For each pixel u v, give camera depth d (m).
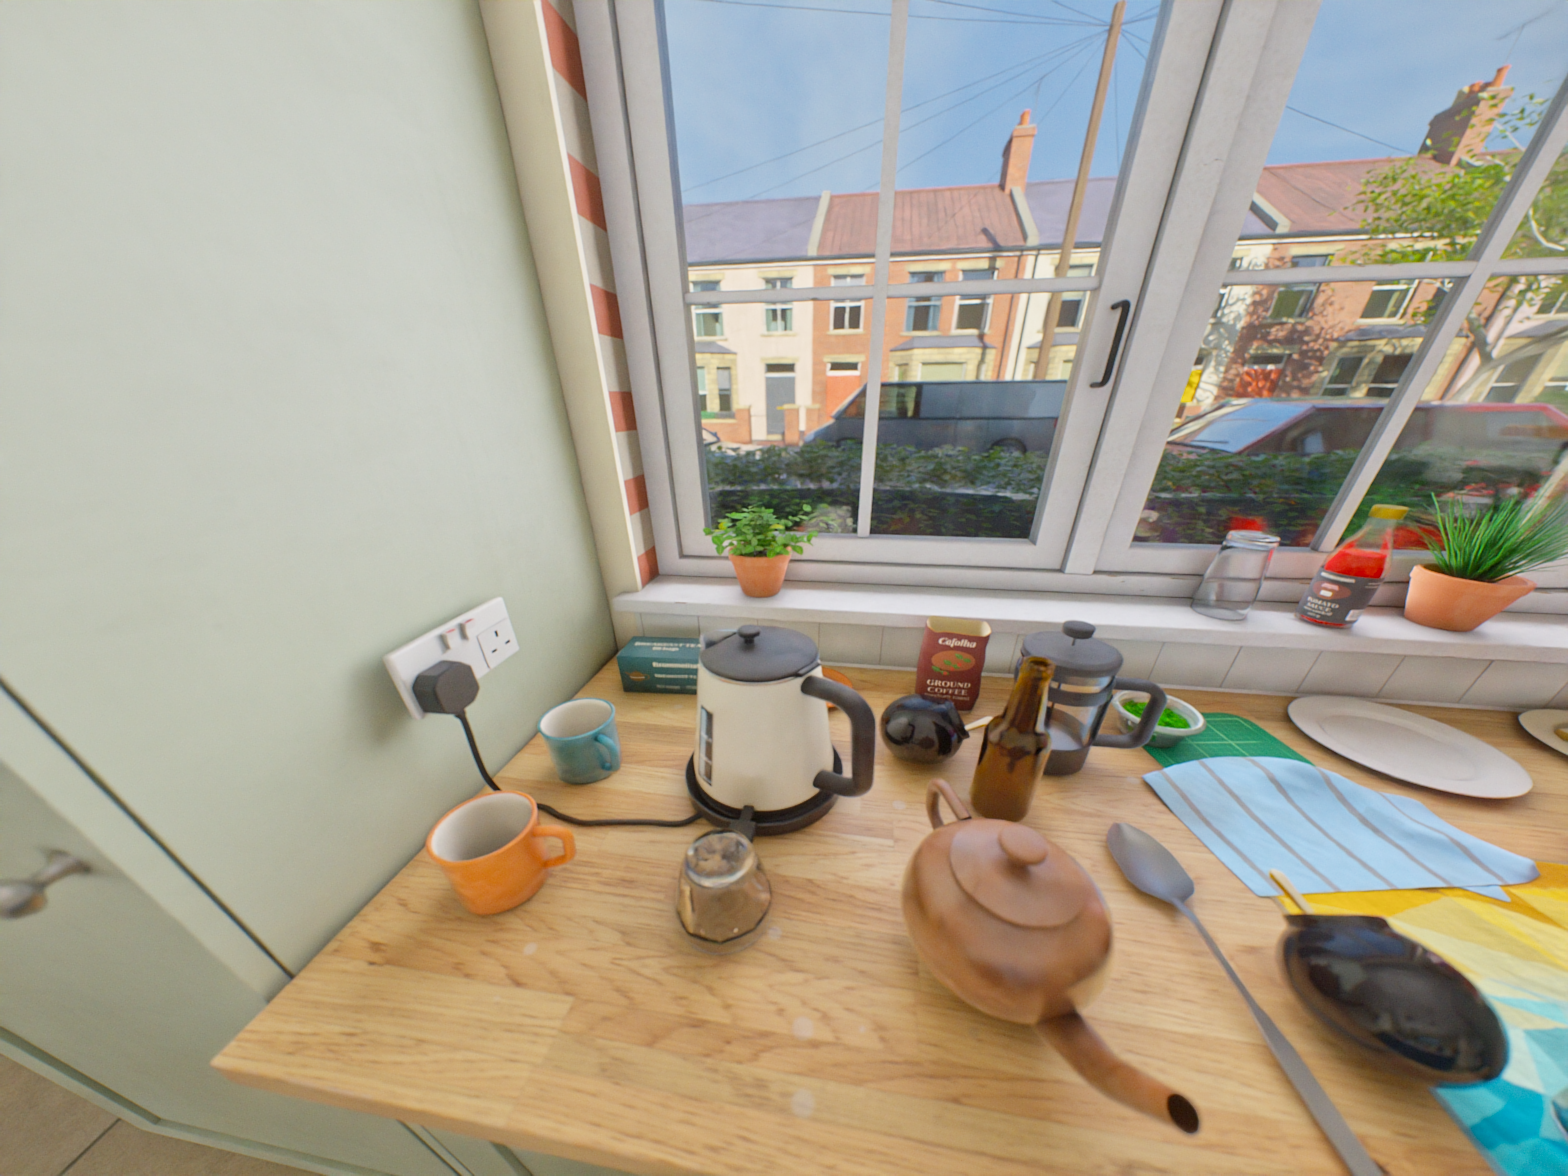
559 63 0.543
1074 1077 0.326
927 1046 0.342
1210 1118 0.307
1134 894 0.445
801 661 0.470
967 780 0.579
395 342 0.440
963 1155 0.293
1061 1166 0.288
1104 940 0.324
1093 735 0.580
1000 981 0.312
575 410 0.696
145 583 0.296
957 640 0.646
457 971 0.389
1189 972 0.385
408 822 0.487
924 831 0.512
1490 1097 0.314
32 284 0.249
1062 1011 0.312
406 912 0.435
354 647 0.423
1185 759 0.606
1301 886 0.449
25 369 0.249
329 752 0.408
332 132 0.379
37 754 0.262
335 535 0.401
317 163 0.371
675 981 0.381
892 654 0.806
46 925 0.388
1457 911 0.427
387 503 0.443
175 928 0.328
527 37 0.513
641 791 0.567
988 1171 0.286
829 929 0.418
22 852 0.324
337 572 0.405
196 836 0.327
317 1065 0.335
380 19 0.409
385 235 0.425
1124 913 0.429
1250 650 0.713
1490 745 0.610
